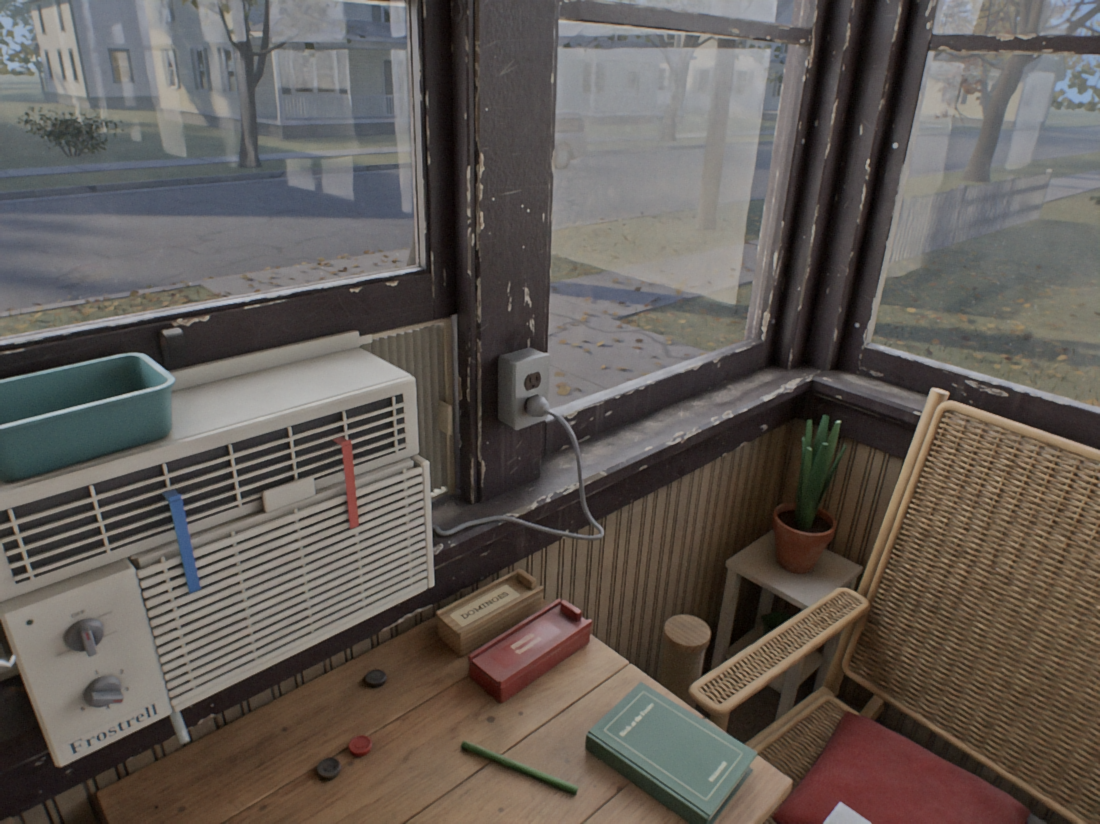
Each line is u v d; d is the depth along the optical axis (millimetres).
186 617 780
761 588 2184
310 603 888
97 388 777
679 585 1829
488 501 1240
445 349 1134
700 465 1659
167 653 781
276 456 815
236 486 789
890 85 1572
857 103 1610
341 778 950
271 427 800
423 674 1121
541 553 1396
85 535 701
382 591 965
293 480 840
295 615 880
